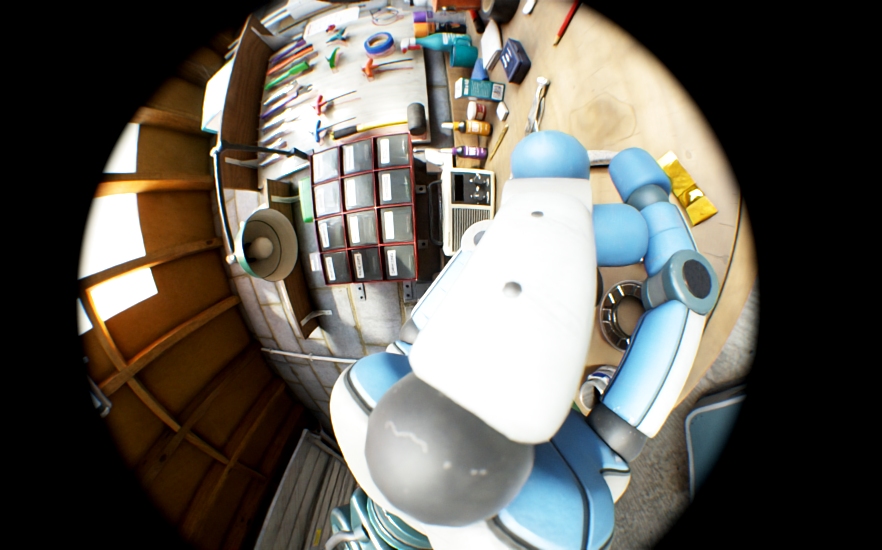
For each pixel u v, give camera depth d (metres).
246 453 0.520
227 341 0.656
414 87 0.279
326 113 0.311
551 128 0.118
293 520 0.368
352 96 0.287
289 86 0.198
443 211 0.421
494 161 0.324
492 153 0.310
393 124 0.323
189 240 0.364
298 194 0.480
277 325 0.763
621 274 0.090
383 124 0.320
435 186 0.482
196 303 0.448
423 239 0.564
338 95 0.278
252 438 0.628
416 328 0.073
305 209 0.390
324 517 0.619
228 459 0.331
